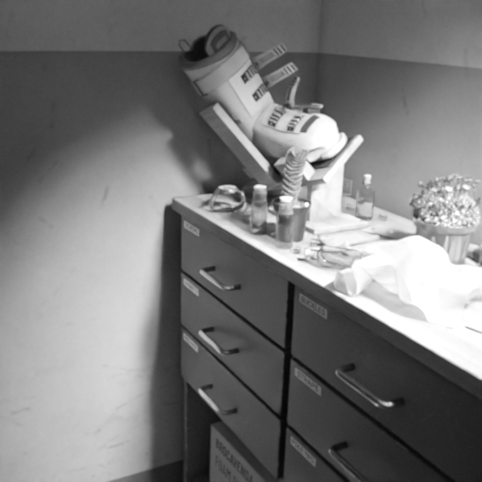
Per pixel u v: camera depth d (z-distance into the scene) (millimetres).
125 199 1672
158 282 1781
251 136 1540
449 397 934
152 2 1568
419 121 1519
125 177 1656
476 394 873
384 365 1051
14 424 1695
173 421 1929
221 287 1436
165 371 1869
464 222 1198
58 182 1579
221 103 1493
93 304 1709
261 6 1703
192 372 1735
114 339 1765
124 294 1743
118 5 1532
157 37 1597
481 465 895
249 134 1537
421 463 1001
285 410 1361
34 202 1565
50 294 1646
